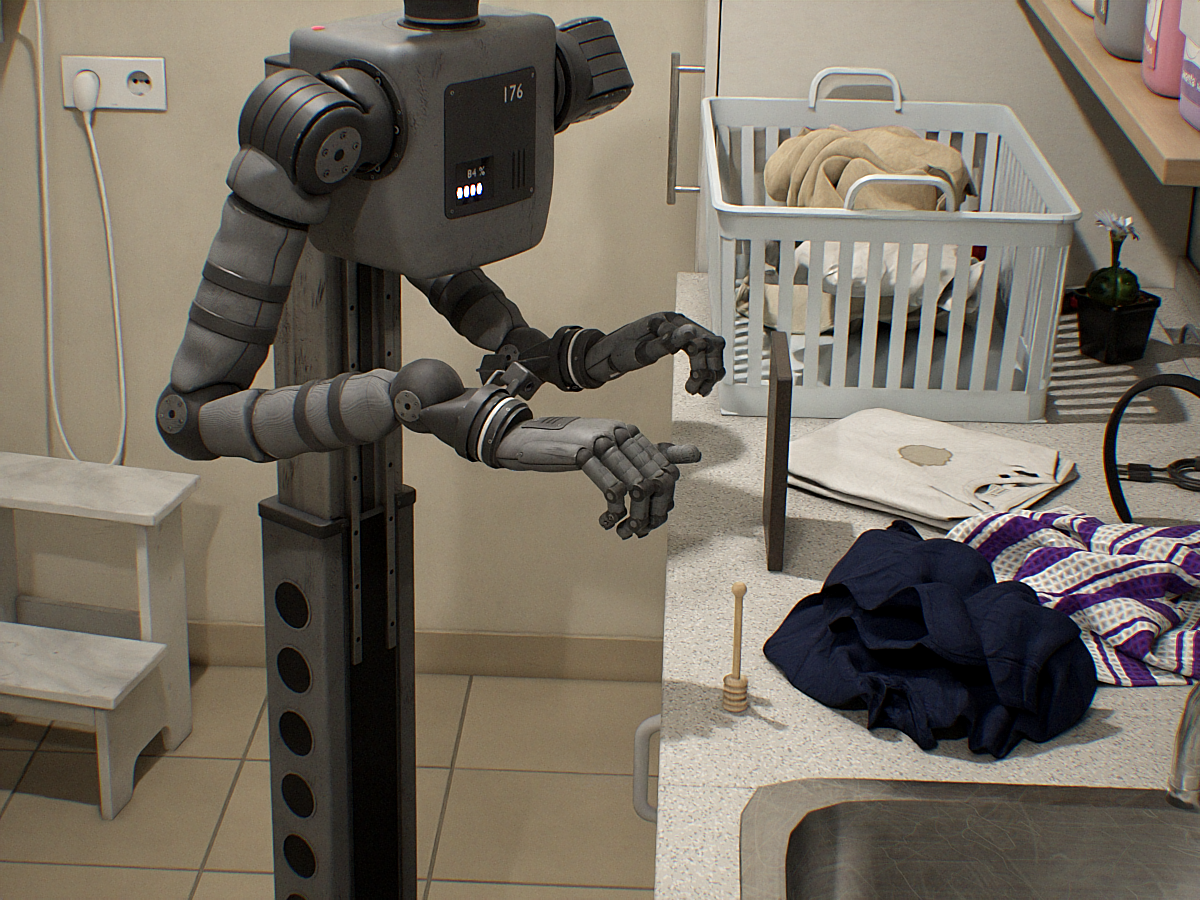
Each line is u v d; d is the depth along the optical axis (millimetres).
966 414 2509
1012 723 1825
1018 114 2933
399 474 2390
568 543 3823
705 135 2727
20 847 3357
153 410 3770
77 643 3493
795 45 2914
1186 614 2050
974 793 1746
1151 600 2004
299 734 2426
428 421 1887
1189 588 2040
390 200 2061
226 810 3471
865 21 2899
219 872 3307
